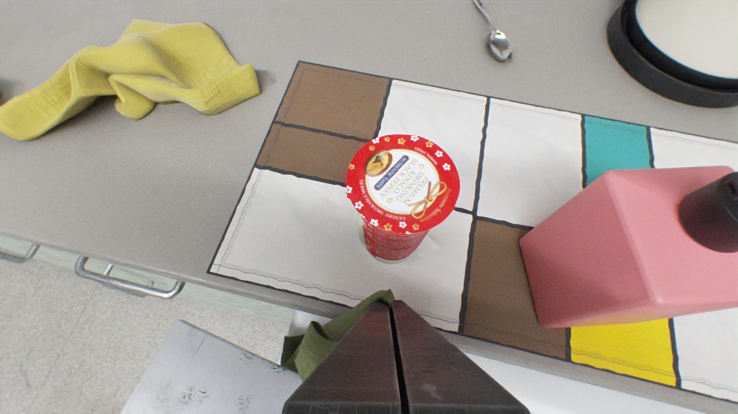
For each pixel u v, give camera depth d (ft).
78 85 1.070
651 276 0.579
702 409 0.885
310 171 1.132
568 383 1.046
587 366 0.901
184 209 1.077
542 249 0.898
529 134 1.198
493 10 1.457
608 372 0.898
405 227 0.669
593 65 1.335
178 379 0.883
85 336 3.682
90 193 1.097
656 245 0.594
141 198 1.091
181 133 1.192
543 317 0.908
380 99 1.256
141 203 1.084
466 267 1.005
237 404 0.862
